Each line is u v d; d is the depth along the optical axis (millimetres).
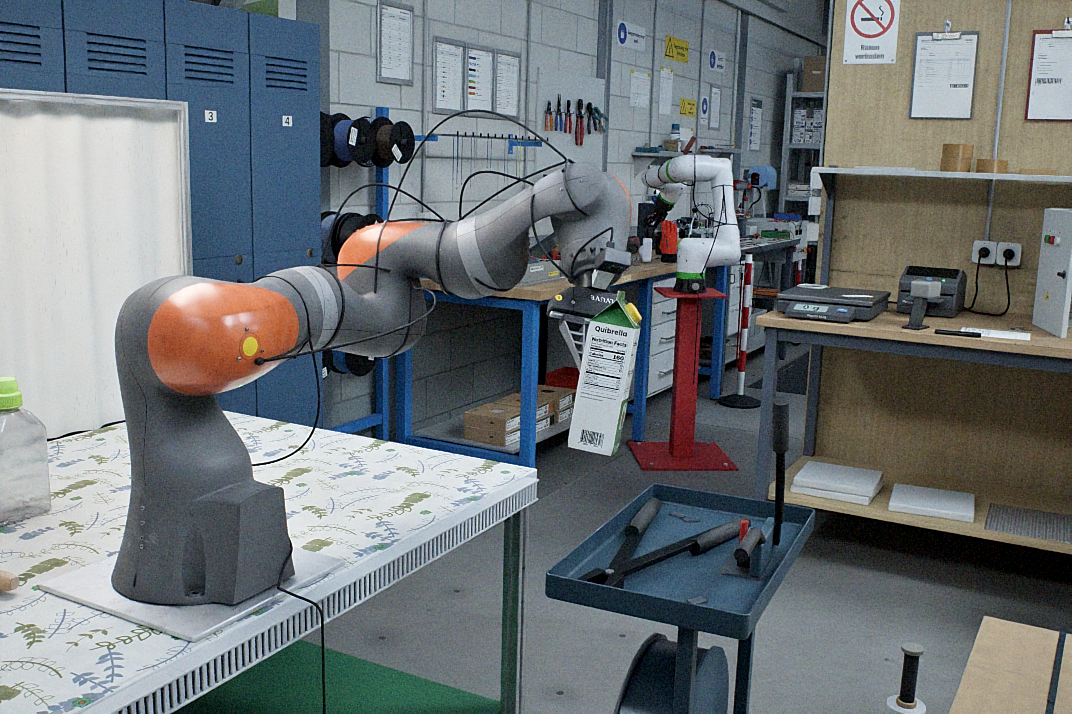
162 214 2449
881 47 3864
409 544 1690
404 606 3236
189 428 1445
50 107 2135
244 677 2304
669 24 6710
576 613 3222
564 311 1551
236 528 1400
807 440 4152
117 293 2343
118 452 2140
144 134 2365
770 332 3493
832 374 4152
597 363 1459
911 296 3627
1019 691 1706
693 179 4829
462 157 4780
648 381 5242
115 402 2375
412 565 1682
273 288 1494
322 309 1583
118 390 2377
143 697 1191
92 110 2234
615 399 1456
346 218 3656
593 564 1649
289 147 3049
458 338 4928
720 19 7521
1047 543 3232
